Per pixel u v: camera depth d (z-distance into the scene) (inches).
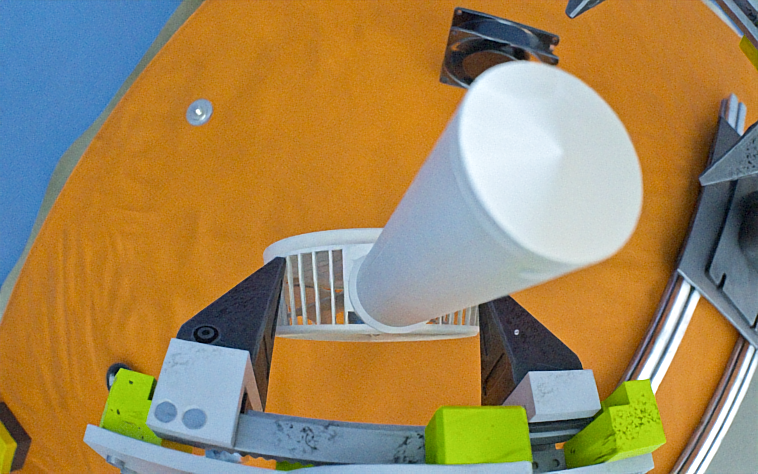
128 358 14.28
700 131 15.19
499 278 2.46
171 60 16.61
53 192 20.38
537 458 4.57
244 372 4.11
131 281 14.84
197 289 14.71
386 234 3.92
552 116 2.18
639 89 15.63
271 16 16.77
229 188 15.36
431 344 14.10
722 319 13.57
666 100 15.51
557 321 14.04
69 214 15.49
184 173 15.55
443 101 15.69
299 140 15.60
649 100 15.52
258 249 14.90
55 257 15.15
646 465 3.60
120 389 4.05
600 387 13.48
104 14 13.15
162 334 14.43
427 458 3.67
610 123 2.25
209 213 15.21
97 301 14.73
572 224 2.00
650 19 16.39
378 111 15.70
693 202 14.60
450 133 2.22
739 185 12.85
